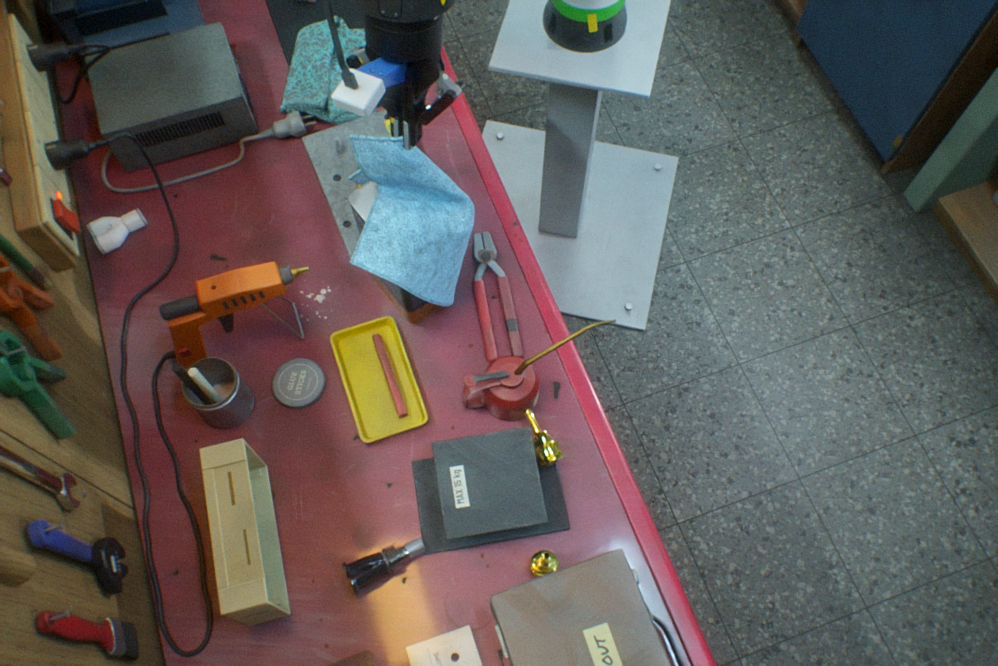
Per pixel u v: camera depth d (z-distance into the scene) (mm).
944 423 2005
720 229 2229
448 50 2487
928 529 1902
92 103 1344
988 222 2163
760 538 1896
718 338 2100
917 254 2194
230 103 1233
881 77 2144
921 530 1901
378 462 1099
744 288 2157
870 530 1902
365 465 1097
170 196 1270
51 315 1014
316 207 1261
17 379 815
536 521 1001
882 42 2099
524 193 2264
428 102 1341
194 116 1231
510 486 1019
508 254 1226
